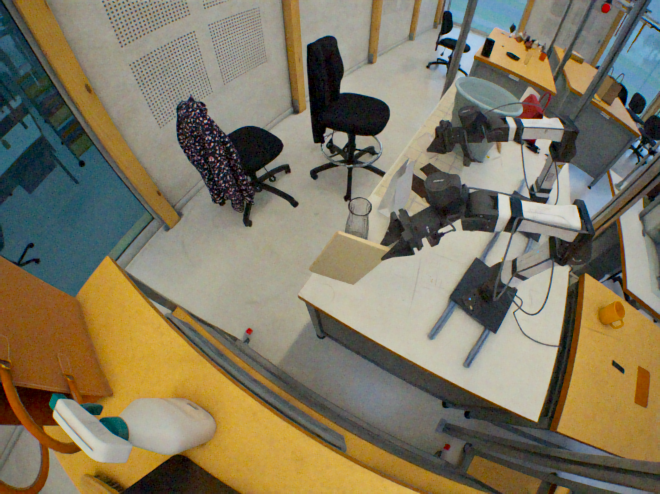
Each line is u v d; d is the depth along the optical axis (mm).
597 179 2071
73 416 140
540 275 849
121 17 759
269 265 1682
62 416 136
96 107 888
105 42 775
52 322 295
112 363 374
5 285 217
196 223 1835
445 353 720
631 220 1002
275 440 341
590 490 343
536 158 1199
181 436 245
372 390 1323
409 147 1159
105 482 251
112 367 370
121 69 946
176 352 400
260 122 2228
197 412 324
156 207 1584
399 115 2561
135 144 1288
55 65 587
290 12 1609
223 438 336
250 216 1871
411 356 717
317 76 1267
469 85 1012
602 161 1913
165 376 377
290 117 2497
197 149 1205
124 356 384
